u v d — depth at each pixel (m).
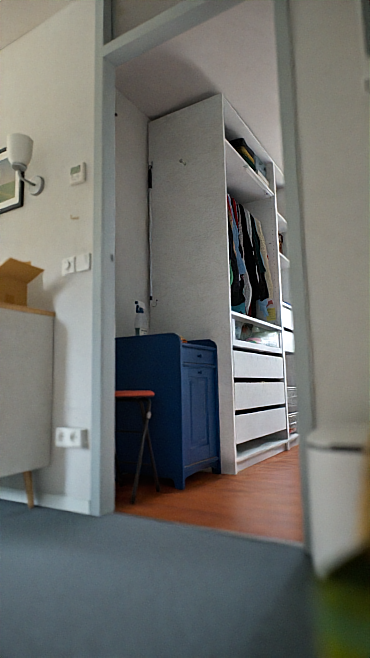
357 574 0.506
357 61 1.346
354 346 1.257
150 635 0.858
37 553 1.300
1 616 0.942
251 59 2.516
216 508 1.736
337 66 1.378
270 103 2.914
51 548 1.338
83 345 1.822
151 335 2.256
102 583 1.091
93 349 1.774
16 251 2.130
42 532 1.490
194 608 0.959
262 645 0.817
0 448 1.637
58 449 1.831
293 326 1.346
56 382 1.882
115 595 1.027
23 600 1.012
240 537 1.400
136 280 2.740
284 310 3.472
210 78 2.665
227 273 2.549
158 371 2.208
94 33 2.007
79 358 1.826
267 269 3.320
